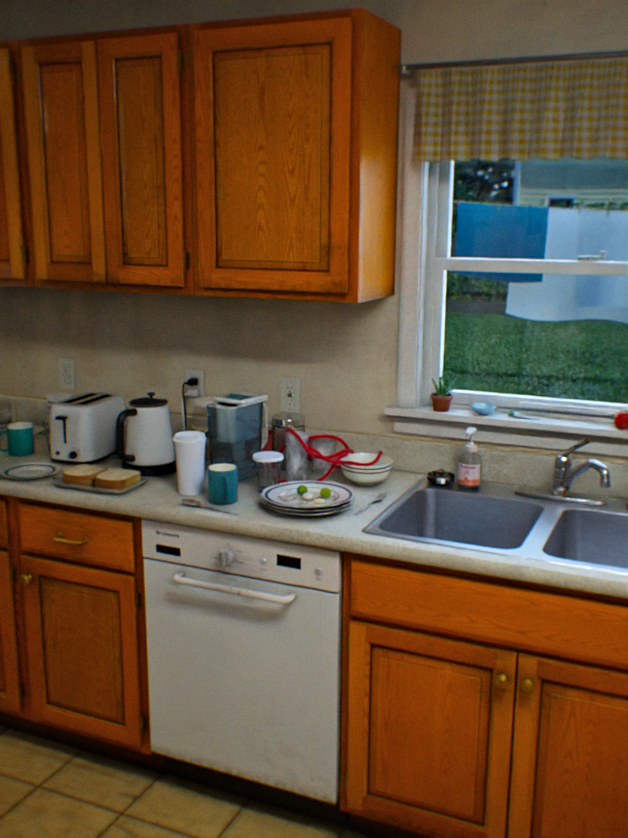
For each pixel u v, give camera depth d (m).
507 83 2.399
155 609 2.538
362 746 2.339
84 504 2.538
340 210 2.384
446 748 2.240
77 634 2.674
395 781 2.321
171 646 2.542
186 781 2.737
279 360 2.916
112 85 2.591
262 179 2.458
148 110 2.559
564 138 2.372
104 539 2.554
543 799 2.160
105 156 2.647
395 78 2.533
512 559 2.082
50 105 2.691
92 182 2.685
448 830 2.285
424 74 2.468
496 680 2.113
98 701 2.695
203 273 2.593
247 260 2.531
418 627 2.207
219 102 2.468
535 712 2.123
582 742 2.089
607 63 2.291
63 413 2.808
